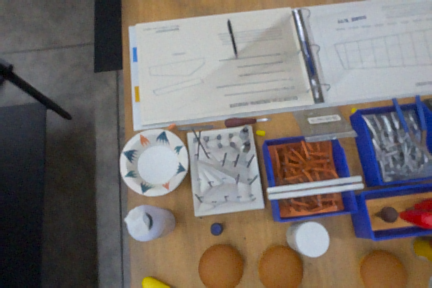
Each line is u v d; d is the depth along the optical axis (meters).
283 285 0.626
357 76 0.802
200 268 0.640
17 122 1.509
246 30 0.838
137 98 0.780
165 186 0.684
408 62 0.813
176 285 0.668
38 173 1.433
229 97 0.779
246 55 0.815
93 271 1.516
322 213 0.707
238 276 0.638
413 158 0.726
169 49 0.822
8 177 1.428
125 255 1.538
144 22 0.870
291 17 0.850
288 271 0.631
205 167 0.713
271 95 0.780
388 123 0.717
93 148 1.704
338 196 0.668
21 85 1.303
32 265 1.314
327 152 0.732
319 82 0.801
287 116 0.783
